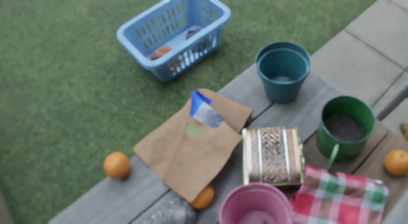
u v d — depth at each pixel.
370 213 0.573
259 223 0.580
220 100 0.705
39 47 2.070
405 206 0.274
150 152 0.667
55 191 1.493
